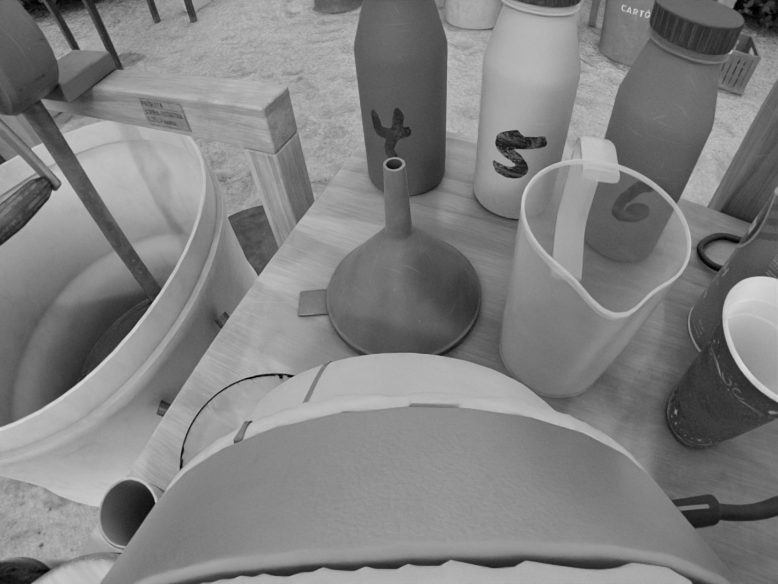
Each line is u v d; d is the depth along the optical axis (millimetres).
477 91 1891
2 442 316
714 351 211
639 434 272
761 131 327
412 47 299
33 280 661
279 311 345
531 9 253
